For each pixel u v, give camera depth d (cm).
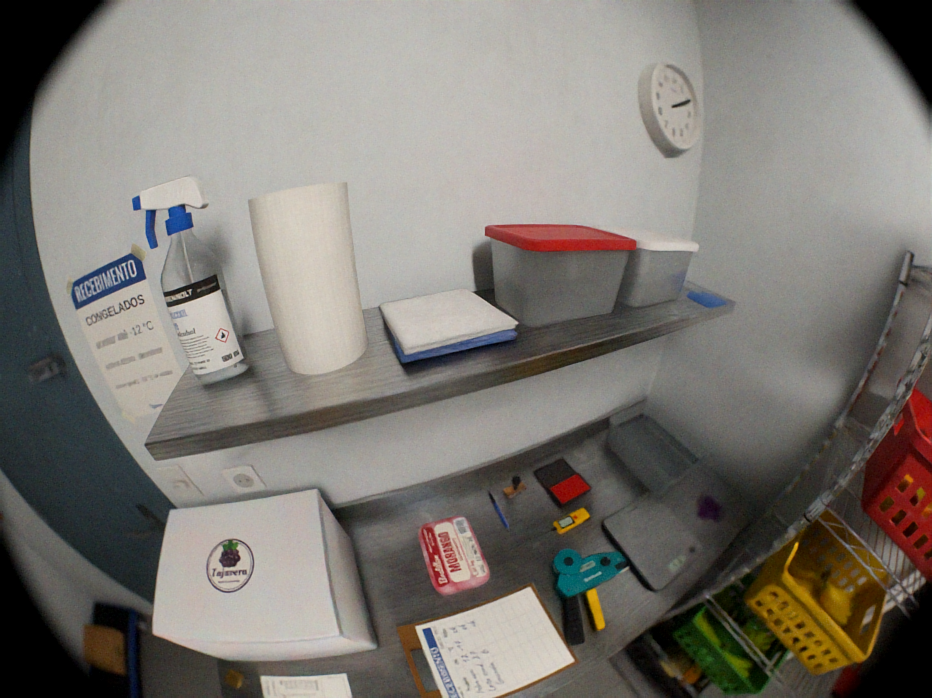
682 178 62.5
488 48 33.1
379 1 23.0
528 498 76.7
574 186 52.2
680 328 47.7
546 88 40.0
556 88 40.5
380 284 47.0
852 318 33.6
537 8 30.3
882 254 22.4
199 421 22.9
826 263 37.9
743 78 37.3
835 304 37.6
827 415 41.6
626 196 58.1
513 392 71.8
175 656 43.4
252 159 29.2
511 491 77.0
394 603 50.1
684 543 56.4
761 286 57.3
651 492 72.4
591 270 64.0
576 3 30.8
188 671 40.5
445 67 33.1
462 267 51.5
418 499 74.8
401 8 24.9
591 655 38.2
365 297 46.9
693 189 66.1
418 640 42.7
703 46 41.2
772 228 49.7
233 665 26.0
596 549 61.4
